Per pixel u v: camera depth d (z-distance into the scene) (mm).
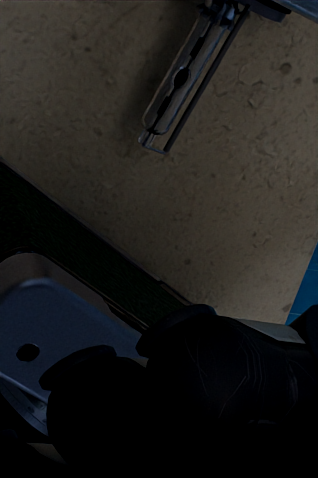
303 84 314
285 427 148
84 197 309
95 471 156
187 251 336
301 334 155
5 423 286
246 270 351
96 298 257
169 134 307
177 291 345
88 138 297
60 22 273
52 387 162
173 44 289
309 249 357
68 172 302
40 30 272
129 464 156
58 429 155
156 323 145
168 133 306
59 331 247
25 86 280
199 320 145
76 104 289
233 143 317
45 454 167
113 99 293
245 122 314
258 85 308
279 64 306
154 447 157
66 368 157
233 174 325
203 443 145
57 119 290
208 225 333
